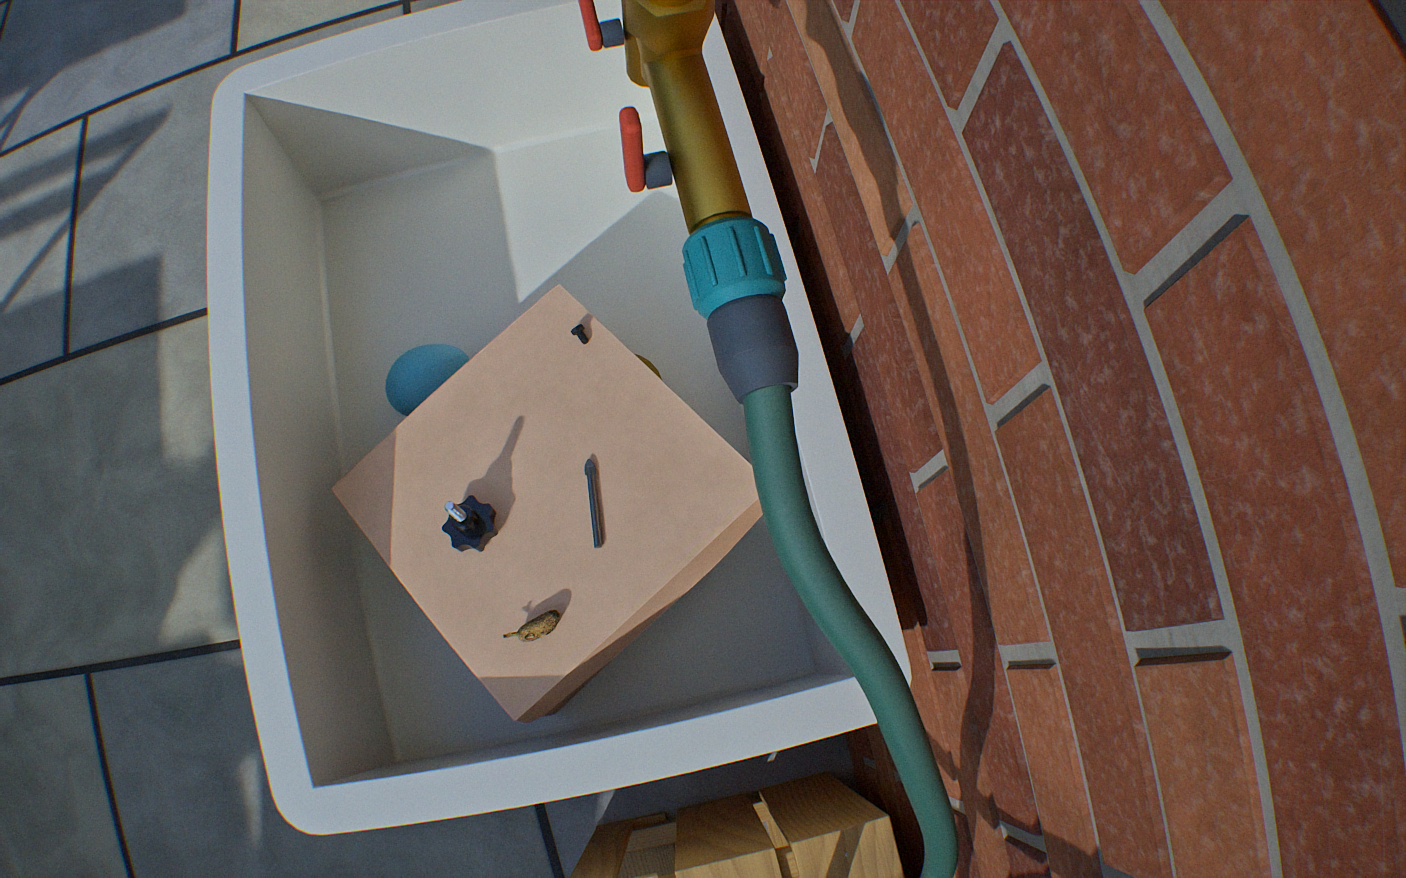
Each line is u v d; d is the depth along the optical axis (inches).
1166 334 9.87
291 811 19.71
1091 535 13.03
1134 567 11.65
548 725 27.66
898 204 18.17
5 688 37.94
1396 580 6.43
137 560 40.51
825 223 24.06
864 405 24.55
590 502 24.15
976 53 12.87
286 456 24.53
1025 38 11.11
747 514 24.12
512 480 24.86
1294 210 7.02
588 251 32.00
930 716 24.32
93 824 36.41
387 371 30.57
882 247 19.78
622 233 32.23
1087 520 13.09
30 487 41.14
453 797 20.10
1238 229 7.97
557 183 32.70
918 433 20.31
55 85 48.54
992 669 18.43
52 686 38.27
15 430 41.97
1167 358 9.96
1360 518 7.06
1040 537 14.80
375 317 31.08
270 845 37.11
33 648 38.73
